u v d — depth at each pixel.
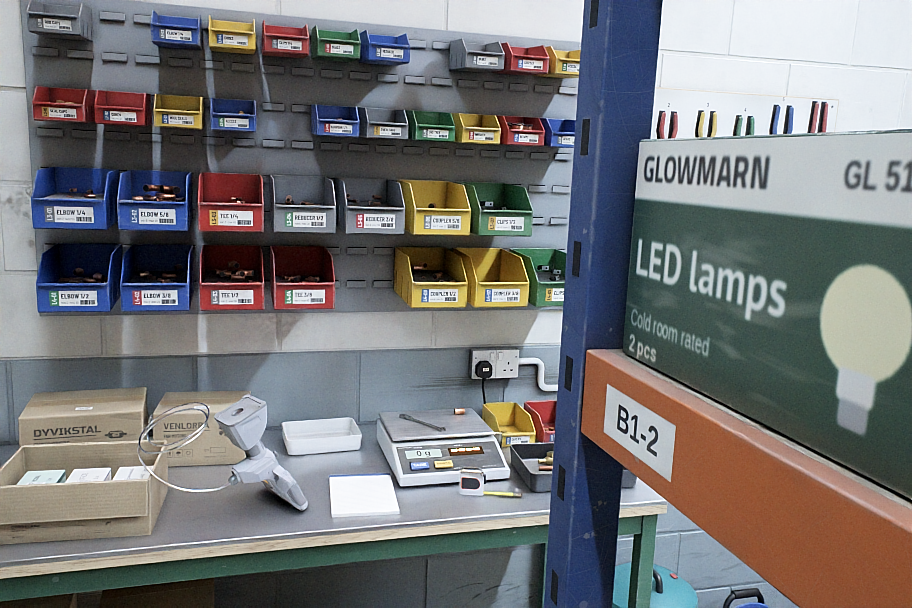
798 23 2.434
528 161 2.263
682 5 2.318
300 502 1.685
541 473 1.844
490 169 2.236
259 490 1.805
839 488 0.285
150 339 2.080
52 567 1.489
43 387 2.030
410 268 2.005
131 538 1.563
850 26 2.486
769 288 0.346
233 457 1.944
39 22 1.718
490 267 2.277
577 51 2.163
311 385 2.221
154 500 1.612
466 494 1.823
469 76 2.171
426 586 2.440
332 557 1.668
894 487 0.282
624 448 0.439
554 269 2.237
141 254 2.010
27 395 2.024
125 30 1.920
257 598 2.294
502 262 2.260
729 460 0.346
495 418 2.165
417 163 2.175
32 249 1.964
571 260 0.501
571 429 0.503
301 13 2.034
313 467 1.950
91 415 1.813
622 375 0.440
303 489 1.820
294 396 2.214
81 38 1.826
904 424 0.278
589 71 0.473
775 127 2.437
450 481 1.872
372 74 2.098
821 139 0.315
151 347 2.084
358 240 2.170
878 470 0.289
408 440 1.968
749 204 0.359
